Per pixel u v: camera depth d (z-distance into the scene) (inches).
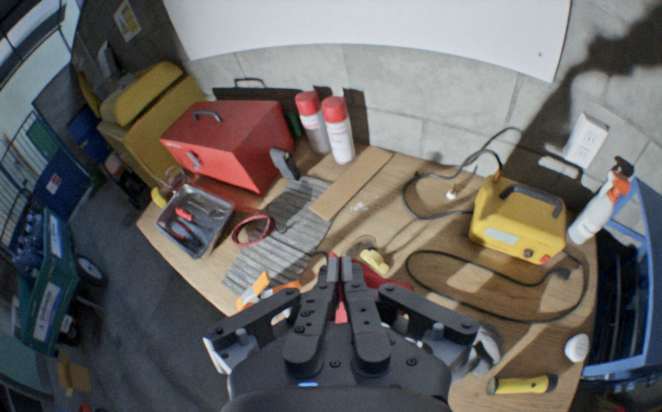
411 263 20.12
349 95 24.44
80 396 32.67
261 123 24.00
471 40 12.83
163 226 27.70
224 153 22.32
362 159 27.85
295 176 26.98
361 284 5.14
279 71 25.80
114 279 64.85
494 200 16.54
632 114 7.39
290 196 26.73
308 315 3.85
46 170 74.22
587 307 12.55
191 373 44.27
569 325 12.54
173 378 43.27
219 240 25.20
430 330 3.77
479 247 19.47
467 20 11.77
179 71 31.72
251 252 23.52
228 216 24.93
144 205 84.21
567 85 11.11
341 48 20.00
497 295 16.62
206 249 22.95
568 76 10.51
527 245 15.42
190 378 43.42
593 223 13.54
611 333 25.07
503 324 15.07
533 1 7.72
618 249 16.06
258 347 3.78
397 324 4.69
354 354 3.16
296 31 18.97
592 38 6.77
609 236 16.40
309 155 30.10
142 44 31.19
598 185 14.33
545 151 16.68
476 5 10.49
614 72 6.91
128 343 49.54
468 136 20.98
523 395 10.75
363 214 23.87
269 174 27.74
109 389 38.38
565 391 8.97
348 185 25.93
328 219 23.96
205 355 47.17
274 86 28.31
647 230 7.19
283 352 2.87
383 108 23.77
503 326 14.97
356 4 14.63
